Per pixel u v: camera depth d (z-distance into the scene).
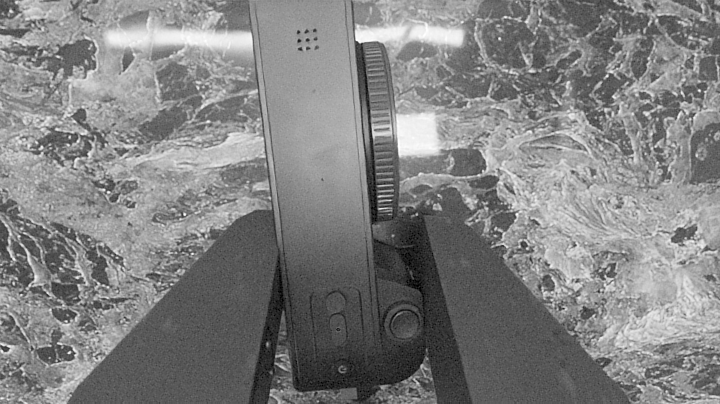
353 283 0.108
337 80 0.101
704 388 0.184
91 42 0.163
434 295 0.106
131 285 0.177
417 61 0.165
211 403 0.072
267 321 0.091
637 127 0.168
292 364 0.111
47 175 0.170
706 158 0.170
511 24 0.163
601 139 0.169
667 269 0.176
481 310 0.094
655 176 0.171
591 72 0.165
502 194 0.172
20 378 0.182
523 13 0.162
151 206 0.172
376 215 0.123
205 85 0.166
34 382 0.182
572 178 0.171
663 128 0.169
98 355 0.181
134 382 0.074
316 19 0.099
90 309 0.178
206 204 0.172
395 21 0.163
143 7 0.162
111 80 0.165
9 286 0.176
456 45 0.164
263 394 0.089
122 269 0.176
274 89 0.101
